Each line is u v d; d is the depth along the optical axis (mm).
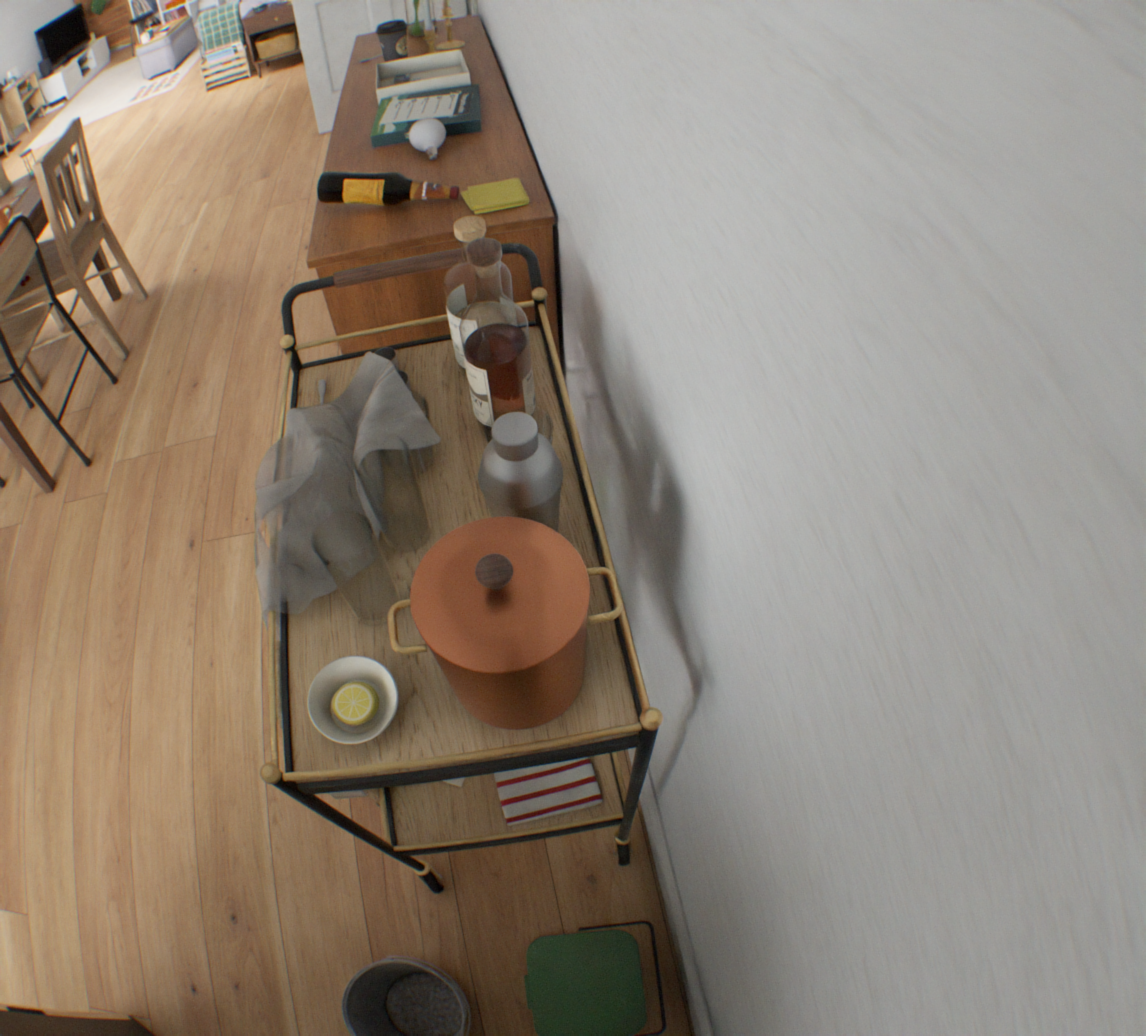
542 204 1269
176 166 3329
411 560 883
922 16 193
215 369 2230
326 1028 1109
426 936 1250
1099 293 160
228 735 1506
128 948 1163
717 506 630
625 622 776
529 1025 1133
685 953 1118
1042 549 214
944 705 293
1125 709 169
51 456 2052
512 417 730
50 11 4796
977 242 216
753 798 639
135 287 2459
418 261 1060
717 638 699
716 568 665
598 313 1045
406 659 807
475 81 1695
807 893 501
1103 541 179
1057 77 143
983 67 175
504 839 1110
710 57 406
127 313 2490
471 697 688
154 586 1744
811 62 288
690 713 881
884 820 361
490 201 1263
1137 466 159
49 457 2050
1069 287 174
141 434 2078
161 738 1493
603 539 837
